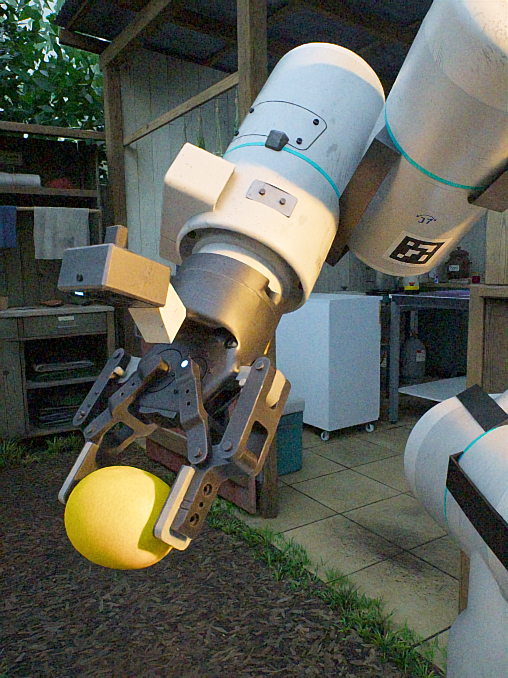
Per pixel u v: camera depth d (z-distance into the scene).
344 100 0.396
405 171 0.357
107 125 3.719
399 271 0.441
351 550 2.186
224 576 2.022
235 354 0.324
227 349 0.326
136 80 3.781
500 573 0.346
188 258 0.357
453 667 0.408
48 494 2.772
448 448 0.435
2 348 3.207
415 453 0.481
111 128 3.698
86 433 0.348
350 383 3.514
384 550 2.179
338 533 2.324
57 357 3.535
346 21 3.093
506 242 1.354
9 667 1.579
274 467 2.440
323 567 2.067
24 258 3.607
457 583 1.951
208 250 0.359
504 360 1.405
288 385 0.313
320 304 3.410
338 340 3.417
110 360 0.381
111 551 0.283
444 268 5.631
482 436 0.413
